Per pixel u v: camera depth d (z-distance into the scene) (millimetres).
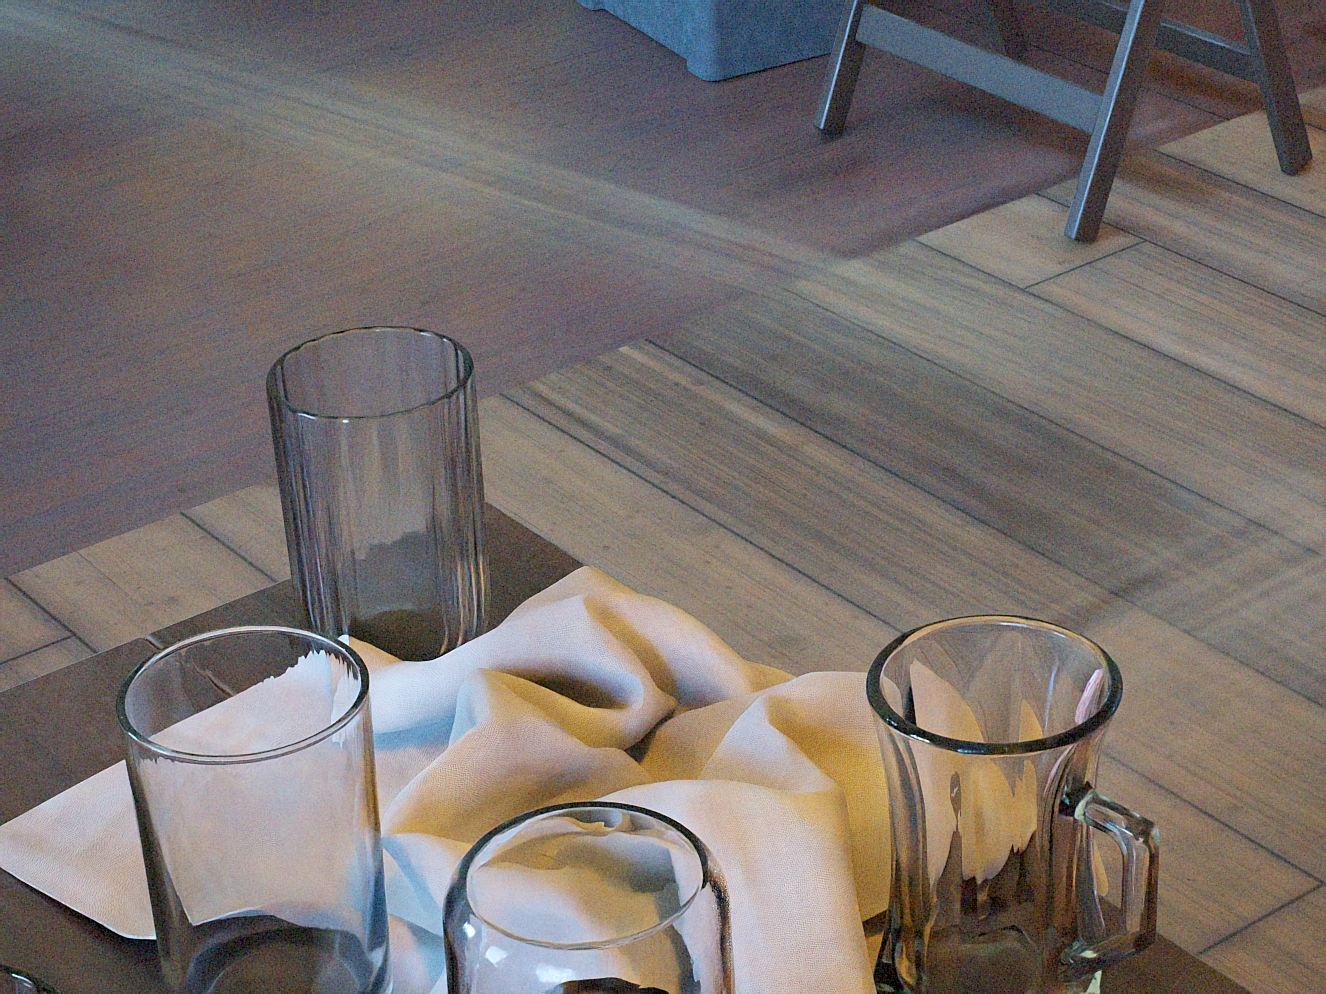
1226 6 3642
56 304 3068
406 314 3015
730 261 3089
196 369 2930
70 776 986
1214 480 2663
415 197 3259
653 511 2657
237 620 1065
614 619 975
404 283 3076
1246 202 3159
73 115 3498
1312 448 2705
